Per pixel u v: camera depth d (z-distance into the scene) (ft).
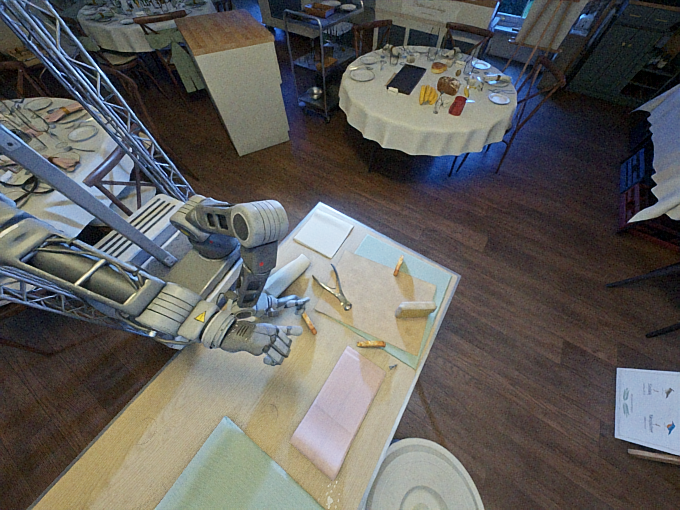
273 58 6.685
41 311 5.353
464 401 4.617
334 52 8.808
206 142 8.673
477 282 5.956
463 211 7.183
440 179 7.902
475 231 6.795
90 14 8.294
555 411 4.563
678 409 3.936
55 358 4.861
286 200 7.267
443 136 5.227
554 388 4.766
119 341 5.057
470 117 5.406
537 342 5.226
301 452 2.235
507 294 5.804
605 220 7.114
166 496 2.051
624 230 6.705
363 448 2.299
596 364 5.016
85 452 2.241
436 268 3.348
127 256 2.718
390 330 2.876
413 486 2.791
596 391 4.754
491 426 4.419
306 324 2.906
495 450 4.237
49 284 2.449
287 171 7.950
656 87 9.808
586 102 10.774
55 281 1.047
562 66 10.463
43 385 4.610
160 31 7.812
